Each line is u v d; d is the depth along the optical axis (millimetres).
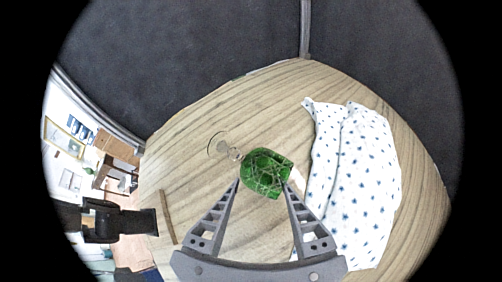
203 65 300
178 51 214
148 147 307
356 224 72
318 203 133
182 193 193
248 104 308
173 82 280
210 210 83
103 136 404
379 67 176
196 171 219
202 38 230
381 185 79
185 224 151
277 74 385
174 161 246
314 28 301
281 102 289
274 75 384
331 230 94
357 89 274
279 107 279
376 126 131
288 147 213
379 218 54
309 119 241
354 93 264
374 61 181
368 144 126
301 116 250
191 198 185
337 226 92
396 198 53
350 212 91
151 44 147
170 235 123
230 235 137
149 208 153
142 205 162
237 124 273
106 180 1245
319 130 184
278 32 336
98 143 364
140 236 560
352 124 176
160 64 211
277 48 404
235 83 398
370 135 131
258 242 124
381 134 118
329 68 377
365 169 111
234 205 169
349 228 76
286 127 240
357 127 161
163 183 213
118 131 189
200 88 354
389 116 182
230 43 298
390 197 59
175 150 267
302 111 258
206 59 291
